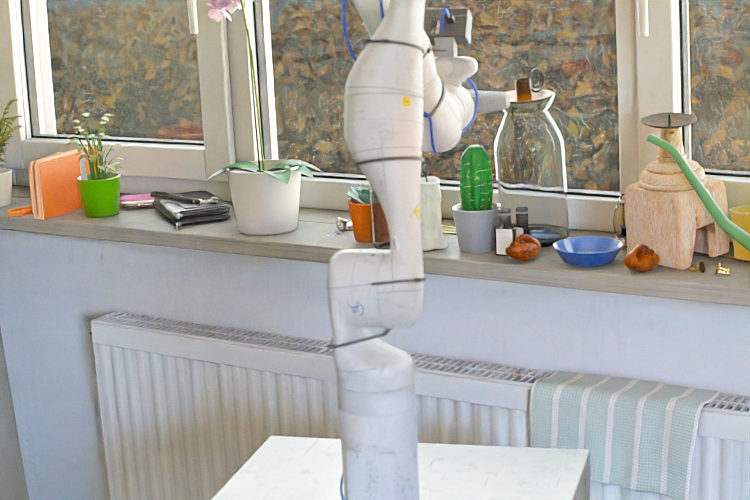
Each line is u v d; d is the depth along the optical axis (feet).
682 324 7.504
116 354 9.242
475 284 8.126
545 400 7.583
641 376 7.700
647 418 7.293
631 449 7.386
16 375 10.370
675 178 7.068
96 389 9.943
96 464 10.122
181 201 8.894
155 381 9.109
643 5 7.299
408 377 5.659
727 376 7.430
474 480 6.139
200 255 9.154
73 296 9.857
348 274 5.537
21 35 10.053
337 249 7.925
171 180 9.559
